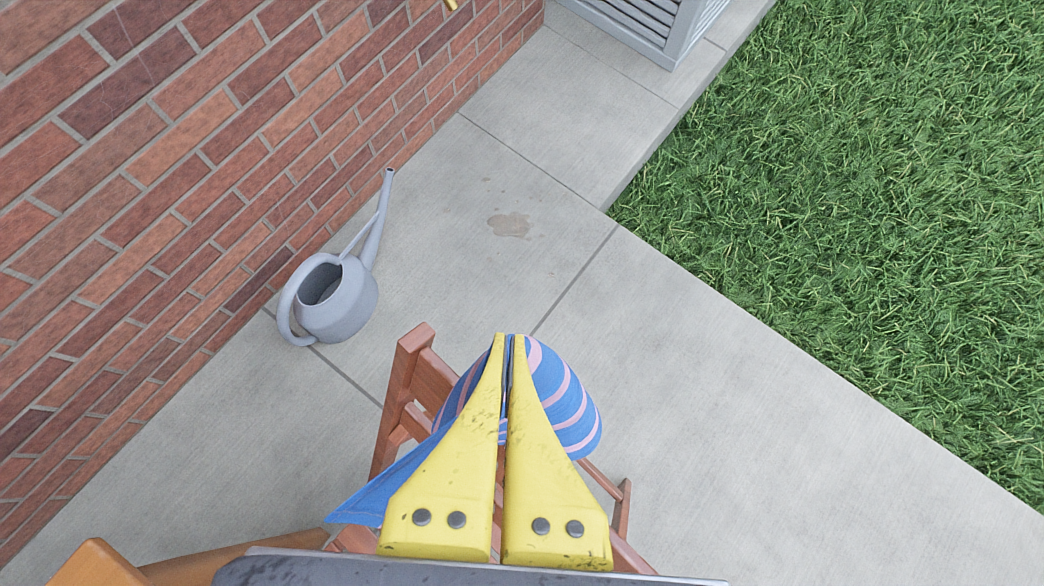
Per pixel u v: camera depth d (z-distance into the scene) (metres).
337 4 1.007
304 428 1.316
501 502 0.650
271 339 1.384
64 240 0.846
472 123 1.621
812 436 1.357
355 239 1.278
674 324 1.439
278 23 0.927
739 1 1.820
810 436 1.357
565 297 1.452
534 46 1.724
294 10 0.937
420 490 0.129
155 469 1.273
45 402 1.011
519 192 1.550
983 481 1.337
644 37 1.690
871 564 1.266
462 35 1.411
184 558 0.719
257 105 0.997
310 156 1.206
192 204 1.013
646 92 1.682
